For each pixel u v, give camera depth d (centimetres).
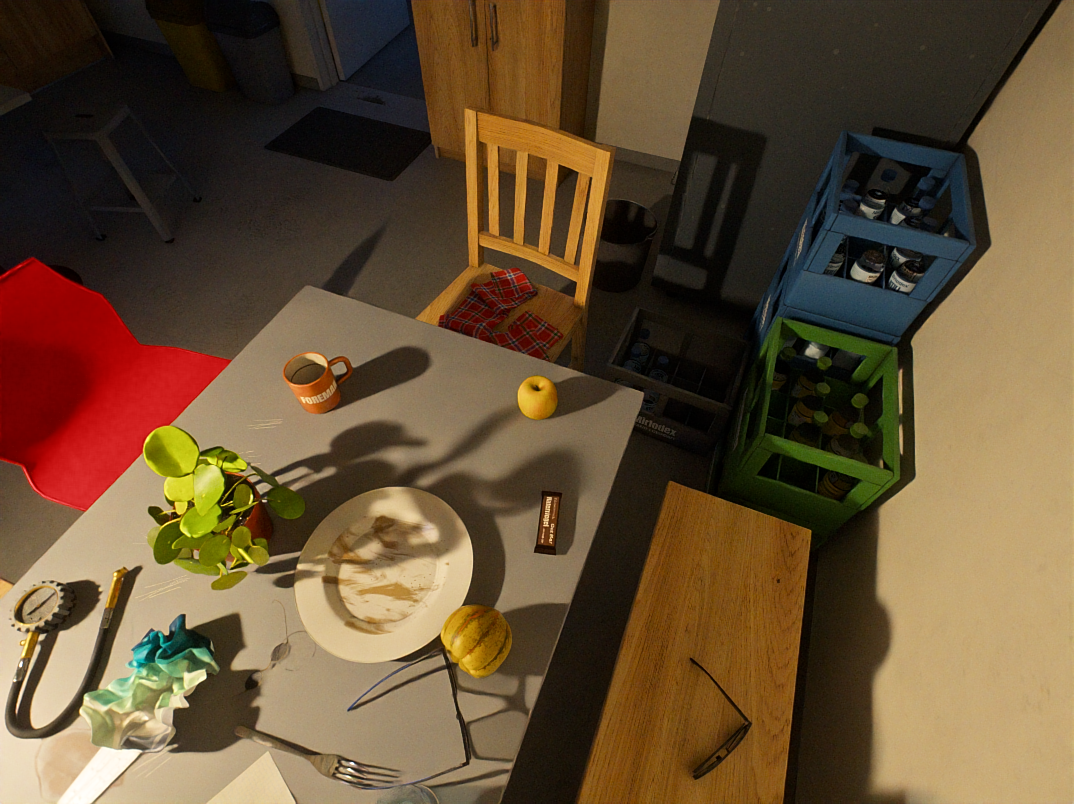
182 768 69.5
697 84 249.9
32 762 69.6
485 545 87.8
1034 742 67.9
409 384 106.8
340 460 96.5
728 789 93.0
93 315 131.1
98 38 339.8
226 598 82.1
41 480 121.3
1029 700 70.6
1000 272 111.1
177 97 321.9
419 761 70.5
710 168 178.4
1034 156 112.9
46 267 119.4
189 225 251.2
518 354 112.0
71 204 258.6
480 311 158.3
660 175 284.0
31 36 306.8
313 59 316.2
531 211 263.2
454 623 72.6
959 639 87.3
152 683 72.6
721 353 211.6
